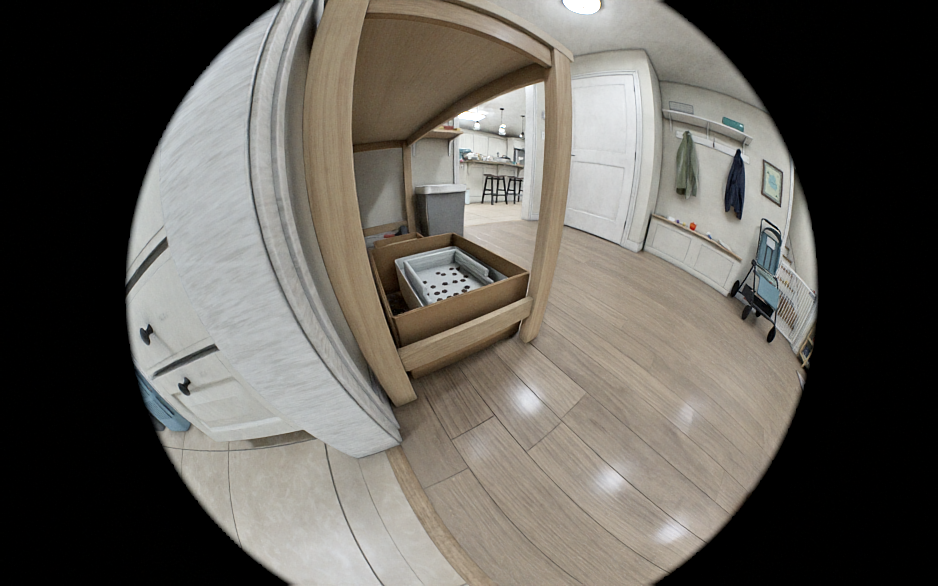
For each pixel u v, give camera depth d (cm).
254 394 15.4
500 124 456.6
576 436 34.5
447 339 42.1
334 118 12.9
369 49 15.5
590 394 44.1
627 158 126.2
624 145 122.1
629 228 154.4
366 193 128.2
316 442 28.9
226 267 7.1
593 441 32.2
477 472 29.6
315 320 16.9
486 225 205.0
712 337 49.5
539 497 23.2
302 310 14.0
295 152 15.2
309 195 16.1
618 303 81.5
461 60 26.6
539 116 166.0
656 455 22.3
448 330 43.1
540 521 18.1
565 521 16.8
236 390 13.0
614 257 138.0
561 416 40.0
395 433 32.3
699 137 63.3
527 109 163.0
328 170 16.0
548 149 33.8
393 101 48.0
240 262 8.0
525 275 54.6
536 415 41.2
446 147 142.2
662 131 103.3
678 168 107.5
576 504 19.8
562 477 26.3
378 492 22.9
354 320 27.0
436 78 35.8
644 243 172.9
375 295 27.3
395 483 25.7
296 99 10.4
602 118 124.6
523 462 31.0
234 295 8.3
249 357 10.5
